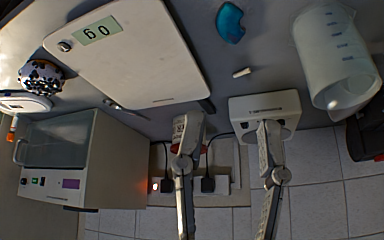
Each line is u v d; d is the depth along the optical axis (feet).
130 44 0.769
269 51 0.868
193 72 0.944
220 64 0.975
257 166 1.825
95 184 1.307
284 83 1.102
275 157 0.377
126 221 2.065
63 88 1.172
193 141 0.399
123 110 1.469
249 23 0.728
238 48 0.864
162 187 1.889
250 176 1.815
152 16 0.643
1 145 1.547
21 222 1.593
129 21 0.660
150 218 1.991
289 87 1.137
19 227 1.559
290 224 1.550
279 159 0.376
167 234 1.874
